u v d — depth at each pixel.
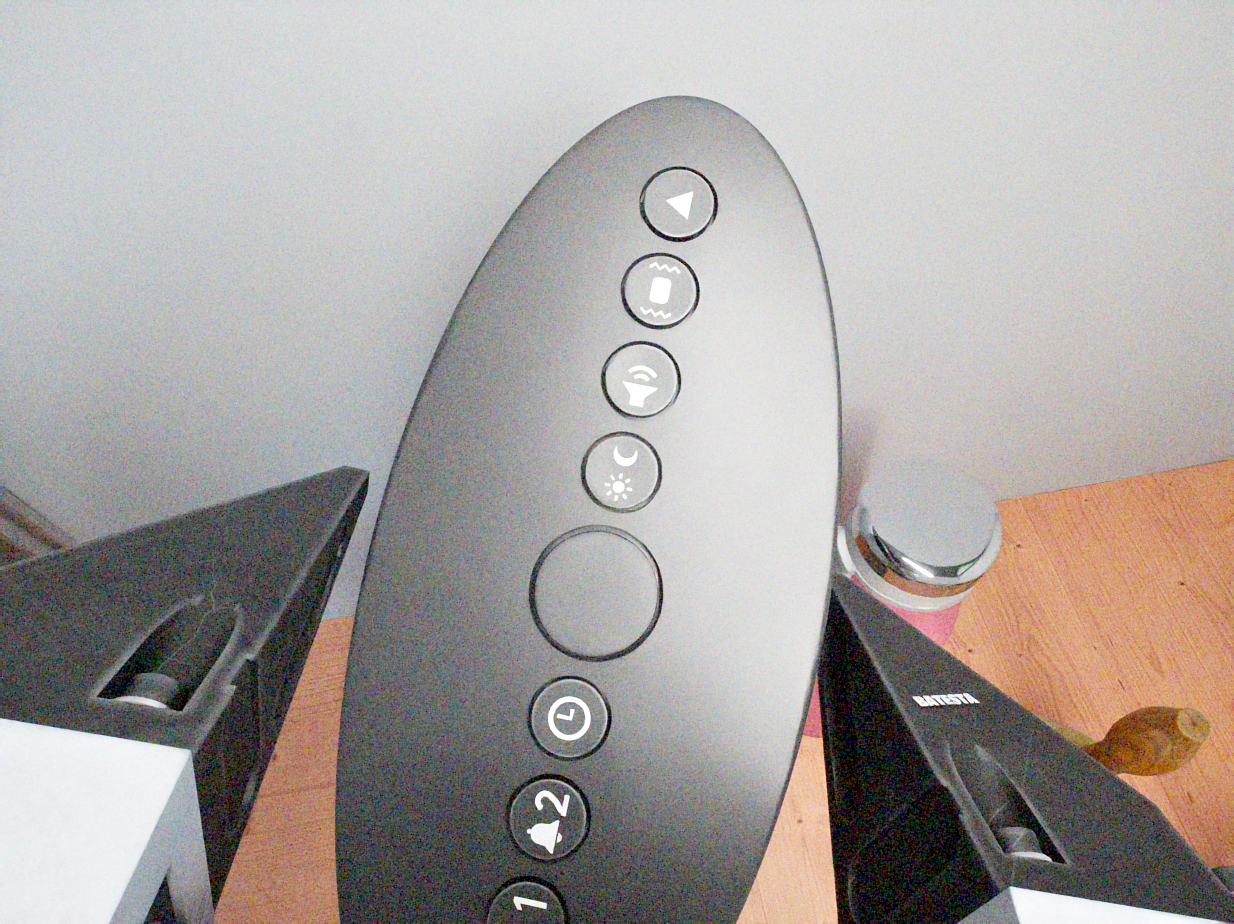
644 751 0.121
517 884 0.119
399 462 0.126
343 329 0.290
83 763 0.068
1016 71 0.250
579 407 0.127
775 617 0.124
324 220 0.248
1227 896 0.091
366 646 0.123
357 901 0.119
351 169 0.235
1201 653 0.497
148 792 0.068
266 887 0.430
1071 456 0.510
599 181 0.131
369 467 0.369
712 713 0.122
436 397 0.127
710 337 0.128
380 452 0.360
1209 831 0.445
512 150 0.240
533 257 0.130
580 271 0.129
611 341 0.128
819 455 0.127
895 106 0.253
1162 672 0.491
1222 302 0.388
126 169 0.222
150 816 0.066
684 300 0.129
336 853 0.119
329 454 0.354
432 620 0.123
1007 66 0.248
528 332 0.128
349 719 0.121
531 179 0.250
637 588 0.123
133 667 0.082
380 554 0.124
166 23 0.192
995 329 0.371
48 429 0.306
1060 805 0.099
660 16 0.214
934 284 0.334
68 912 0.060
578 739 0.121
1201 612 0.510
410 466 0.126
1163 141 0.288
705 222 0.130
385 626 0.123
